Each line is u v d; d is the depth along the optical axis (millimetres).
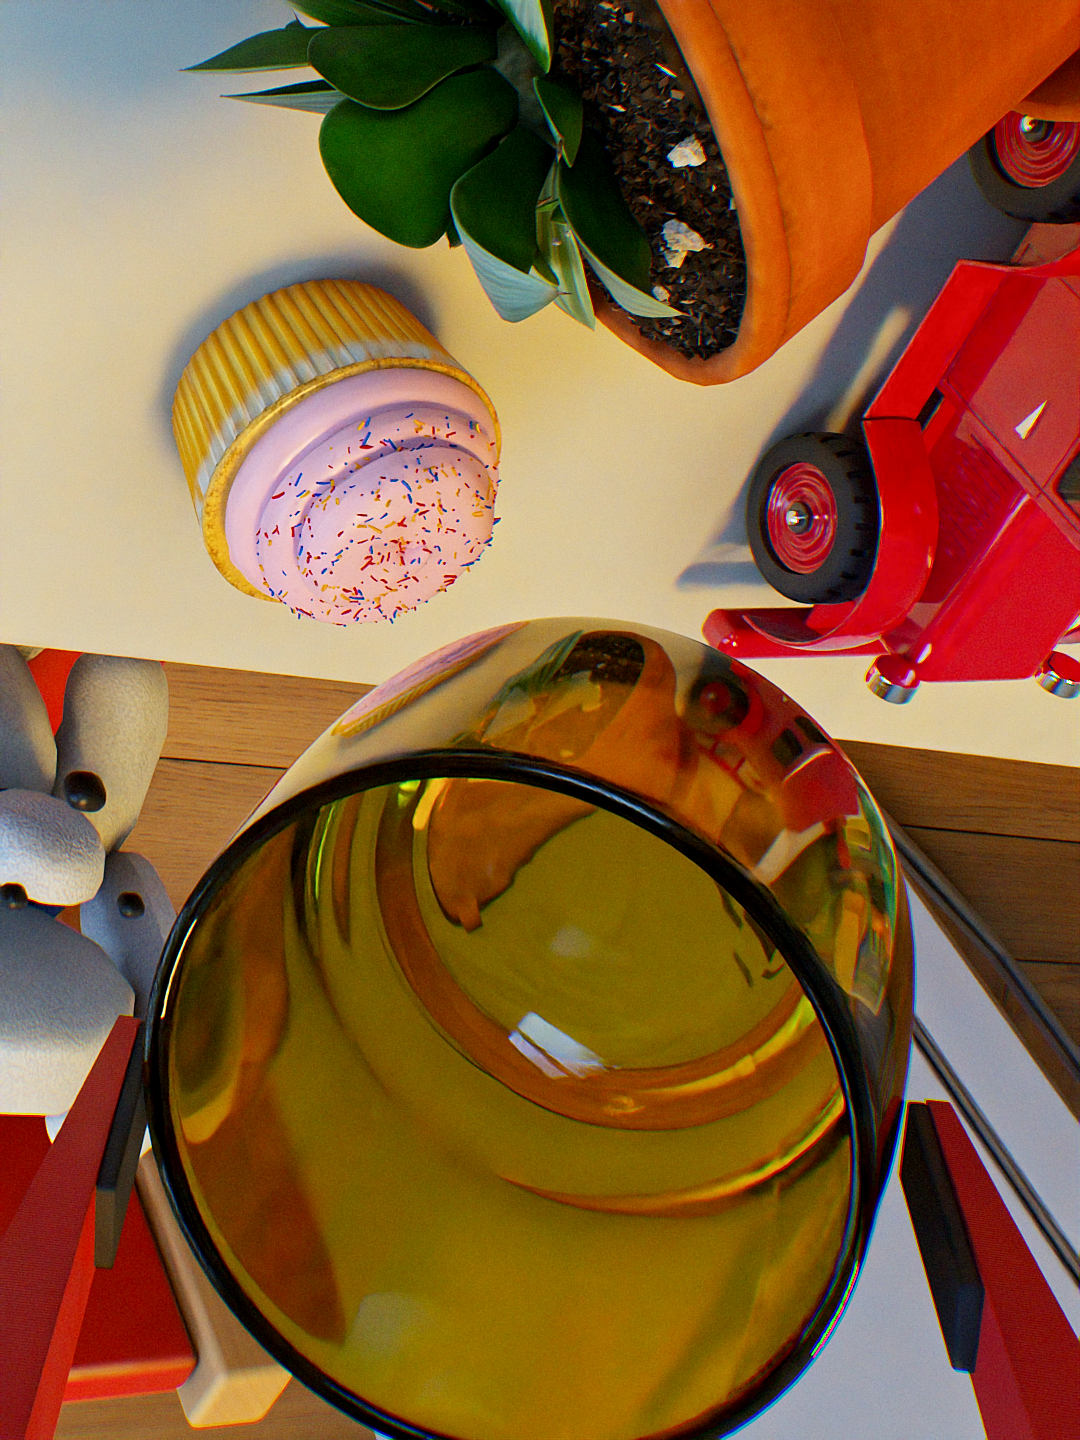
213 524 457
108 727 801
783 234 341
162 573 509
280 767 1503
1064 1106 1352
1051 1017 1818
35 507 483
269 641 536
